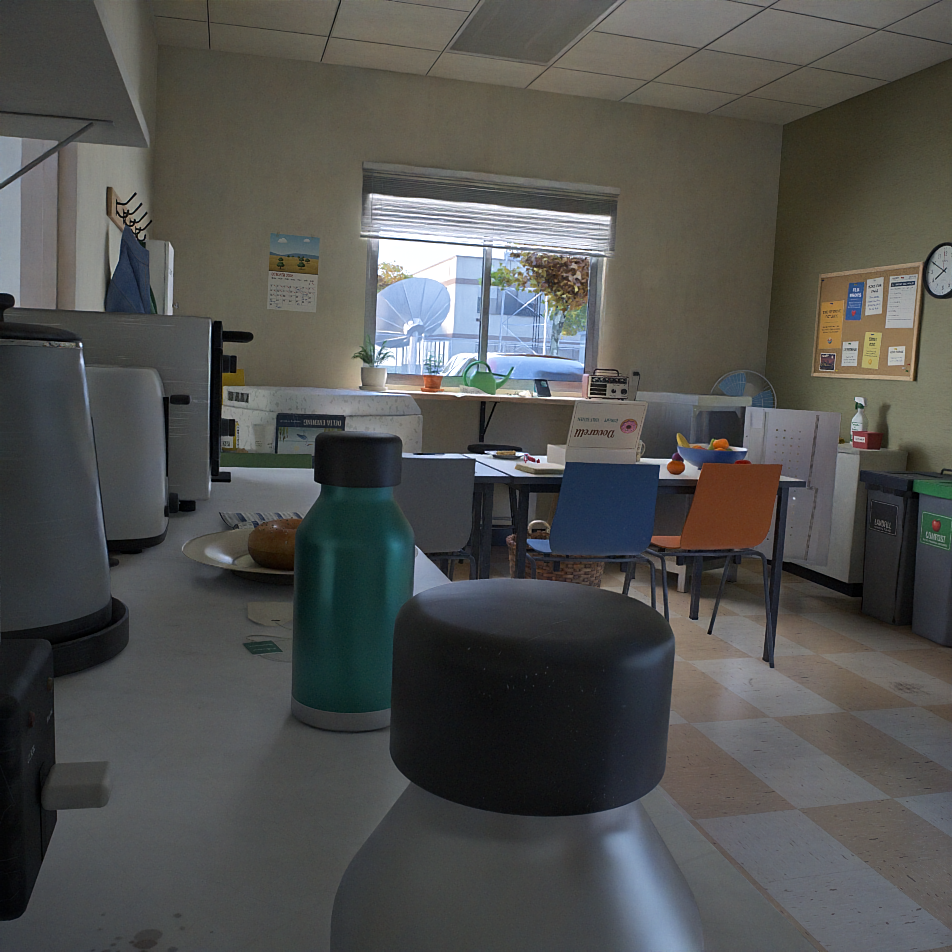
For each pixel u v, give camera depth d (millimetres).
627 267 5863
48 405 581
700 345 6061
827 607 4652
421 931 149
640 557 3540
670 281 5951
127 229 3298
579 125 5668
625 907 151
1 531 561
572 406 5883
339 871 378
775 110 5686
